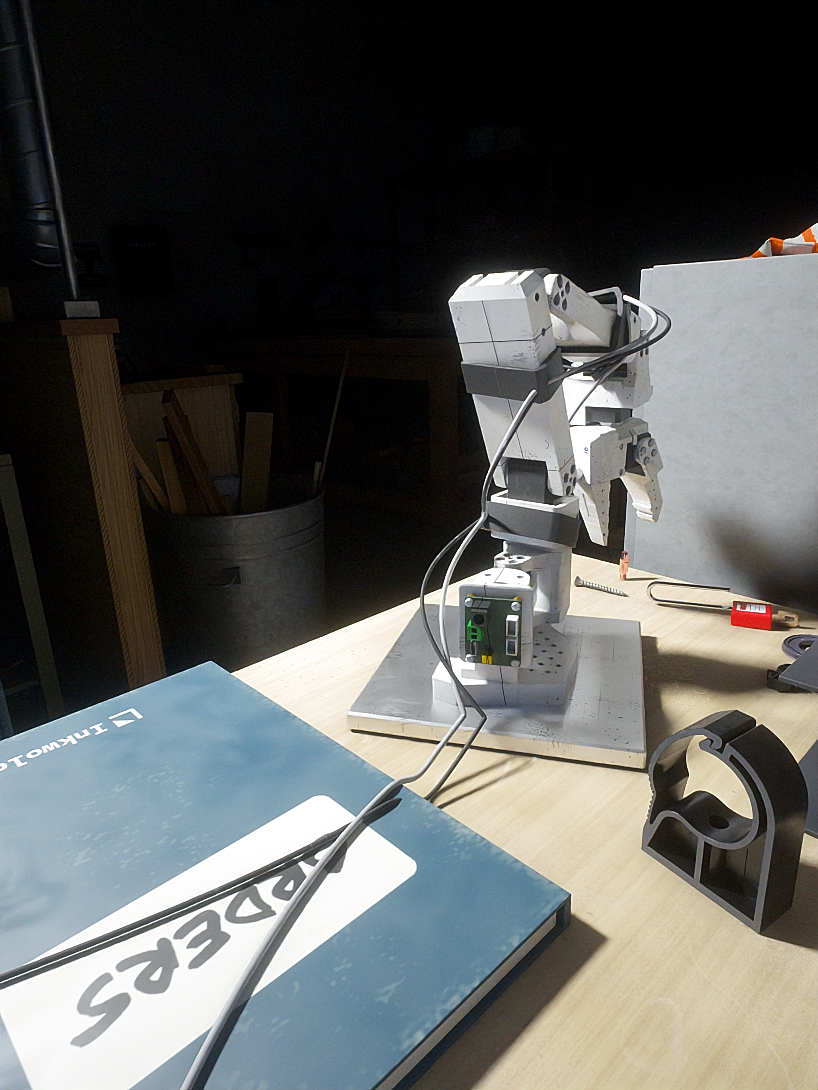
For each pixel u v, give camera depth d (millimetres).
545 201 5318
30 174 1363
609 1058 242
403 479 3855
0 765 390
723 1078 234
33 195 1375
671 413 661
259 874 304
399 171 6767
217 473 2089
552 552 474
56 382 1475
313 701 474
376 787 360
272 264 5985
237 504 2054
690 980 269
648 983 268
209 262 5651
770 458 606
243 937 275
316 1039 235
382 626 584
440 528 3375
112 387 1448
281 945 271
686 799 321
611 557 2702
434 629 543
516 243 6236
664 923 294
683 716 441
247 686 464
